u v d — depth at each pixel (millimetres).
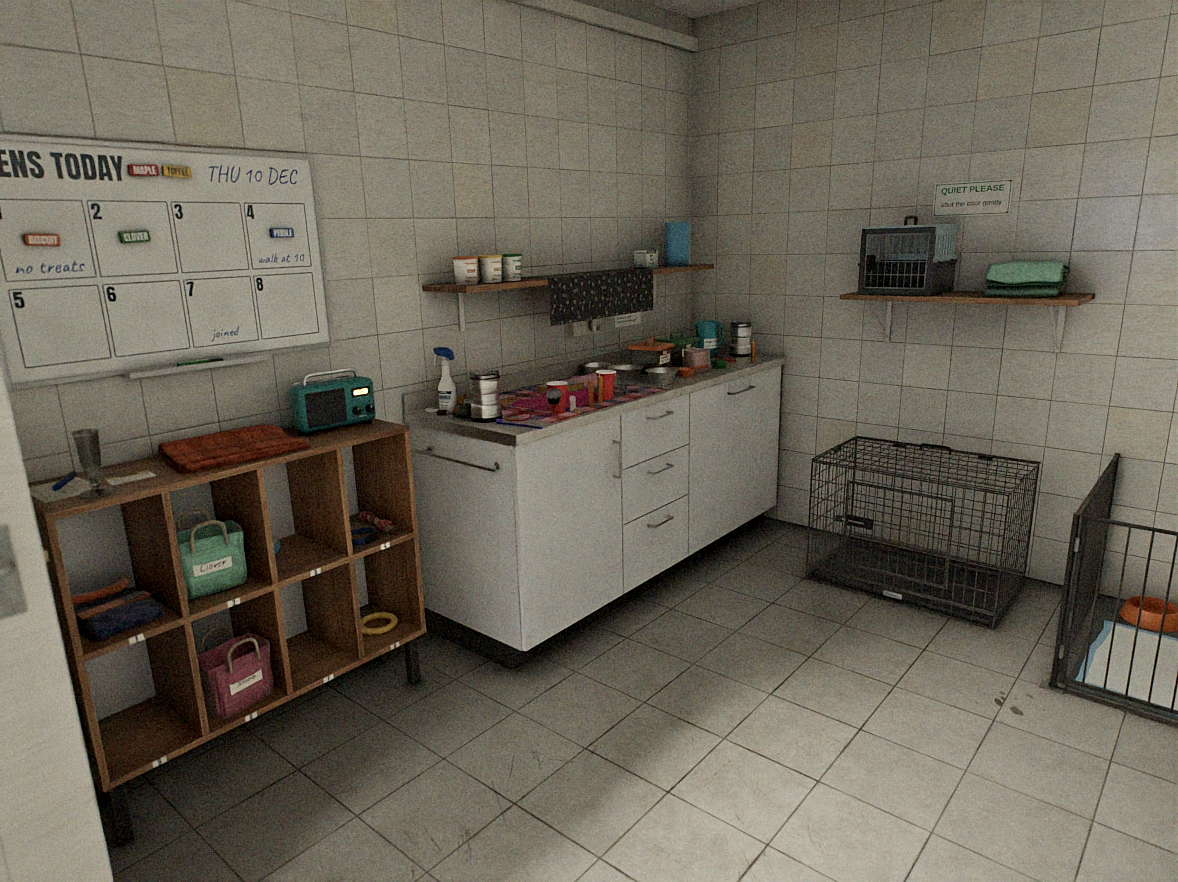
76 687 1918
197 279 2253
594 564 2965
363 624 2696
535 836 2032
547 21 3157
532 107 3162
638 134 3703
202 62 2193
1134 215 2912
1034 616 3087
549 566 2763
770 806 2113
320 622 2629
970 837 1990
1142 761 2253
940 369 3474
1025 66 3035
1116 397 3067
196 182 2214
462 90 2885
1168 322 2913
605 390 2976
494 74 2989
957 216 3300
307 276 2510
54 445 2054
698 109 3980
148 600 2058
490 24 2940
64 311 2016
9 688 1346
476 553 2797
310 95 2445
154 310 2178
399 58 2666
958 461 3422
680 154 3983
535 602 2734
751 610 3199
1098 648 2820
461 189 2948
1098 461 3152
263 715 2590
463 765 2313
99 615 1969
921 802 2114
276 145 2385
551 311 3051
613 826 2058
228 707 2208
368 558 2819
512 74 3057
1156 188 2854
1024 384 3268
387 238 2732
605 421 2888
